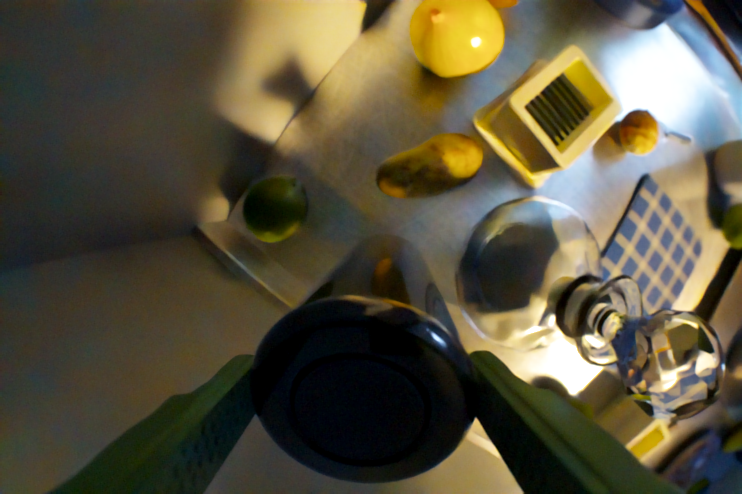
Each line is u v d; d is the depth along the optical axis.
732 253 0.240
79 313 0.118
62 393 0.081
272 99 0.240
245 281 0.266
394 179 0.233
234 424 0.066
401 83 0.274
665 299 0.264
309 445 0.076
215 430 0.056
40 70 0.062
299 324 0.069
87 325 0.117
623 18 0.210
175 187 0.205
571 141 0.205
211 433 0.055
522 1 0.237
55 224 0.114
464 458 0.240
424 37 0.205
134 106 0.123
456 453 0.241
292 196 0.258
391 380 0.068
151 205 0.191
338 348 0.068
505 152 0.265
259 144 0.278
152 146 0.156
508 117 0.218
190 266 0.232
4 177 0.071
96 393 0.095
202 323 0.189
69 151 0.101
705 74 0.205
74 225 0.129
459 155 0.230
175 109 0.153
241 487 0.109
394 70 0.273
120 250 0.180
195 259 0.245
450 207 0.291
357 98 0.283
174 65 0.127
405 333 0.066
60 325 0.103
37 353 0.082
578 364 0.300
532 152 0.229
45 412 0.069
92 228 0.145
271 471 0.128
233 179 0.281
